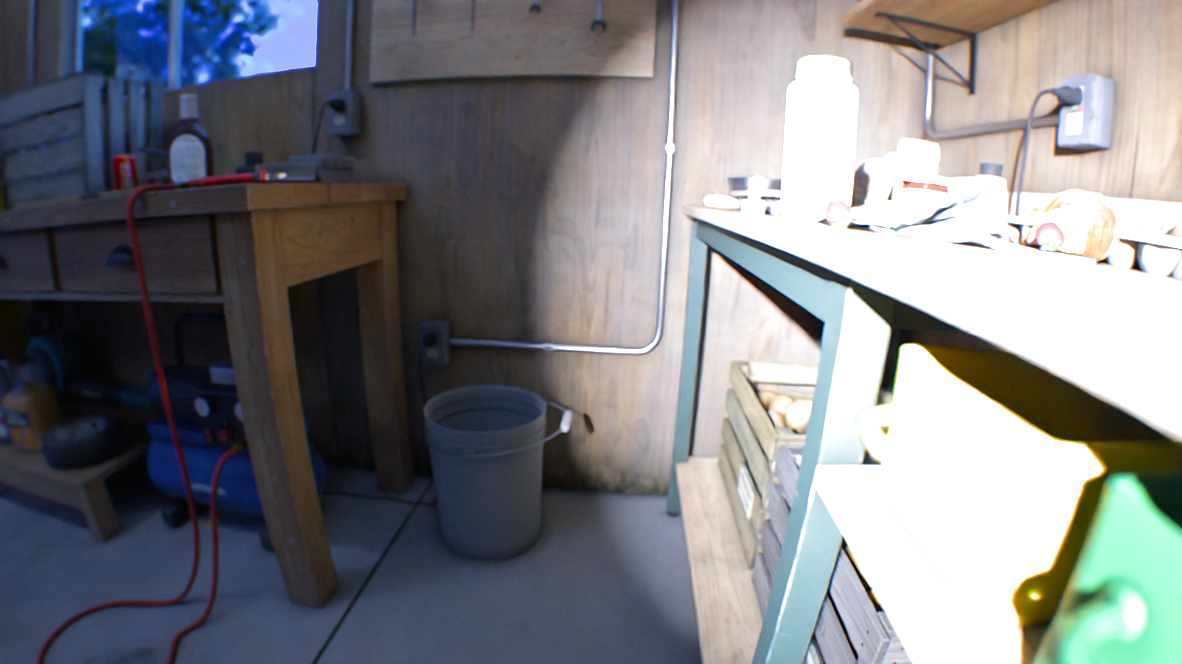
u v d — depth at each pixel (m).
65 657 0.722
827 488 0.352
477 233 1.388
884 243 0.260
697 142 1.286
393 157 1.341
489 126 1.305
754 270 0.646
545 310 1.437
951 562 0.230
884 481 0.320
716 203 1.014
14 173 1.009
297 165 0.982
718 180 1.310
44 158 0.993
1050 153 0.767
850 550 0.626
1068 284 0.147
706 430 1.507
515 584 1.173
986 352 0.307
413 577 1.165
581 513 1.476
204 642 0.866
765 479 0.937
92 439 1.103
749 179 1.081
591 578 1.208
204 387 1.063
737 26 1.193
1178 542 0.106
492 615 1.070
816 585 0.410
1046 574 0.188
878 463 0.863
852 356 0.352
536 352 1.472
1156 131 0.525
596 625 1.058
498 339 1.469
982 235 0.340
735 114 1.259
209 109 1.318
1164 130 0.511
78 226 0.806
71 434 1.152
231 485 1.146
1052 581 0.189
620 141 1.298
